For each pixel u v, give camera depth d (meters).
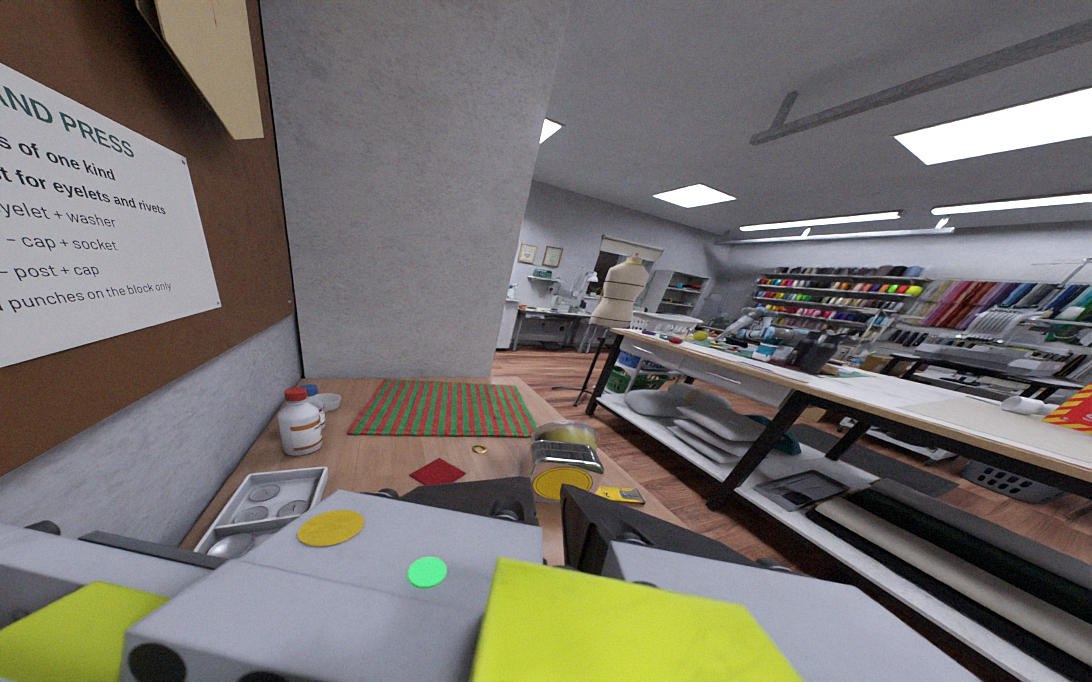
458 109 0.487
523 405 0.600
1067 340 2.554
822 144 1.961
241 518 0.271
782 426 1.158
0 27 0.122
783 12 1.144
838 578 1.131
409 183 0.514
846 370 1.447
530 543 0.050
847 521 1.068
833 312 3.760
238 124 0.253
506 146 0.537
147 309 0.198
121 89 0.177
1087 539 1.591
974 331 2.029
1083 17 1.020
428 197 0.535
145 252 0.195
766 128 1.875
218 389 0.316
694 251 4.815
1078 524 1.722
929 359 2.340
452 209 0.558
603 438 1.954
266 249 0.394
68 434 0.152
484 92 0.488
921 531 1.070
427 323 0.653
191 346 0.246
